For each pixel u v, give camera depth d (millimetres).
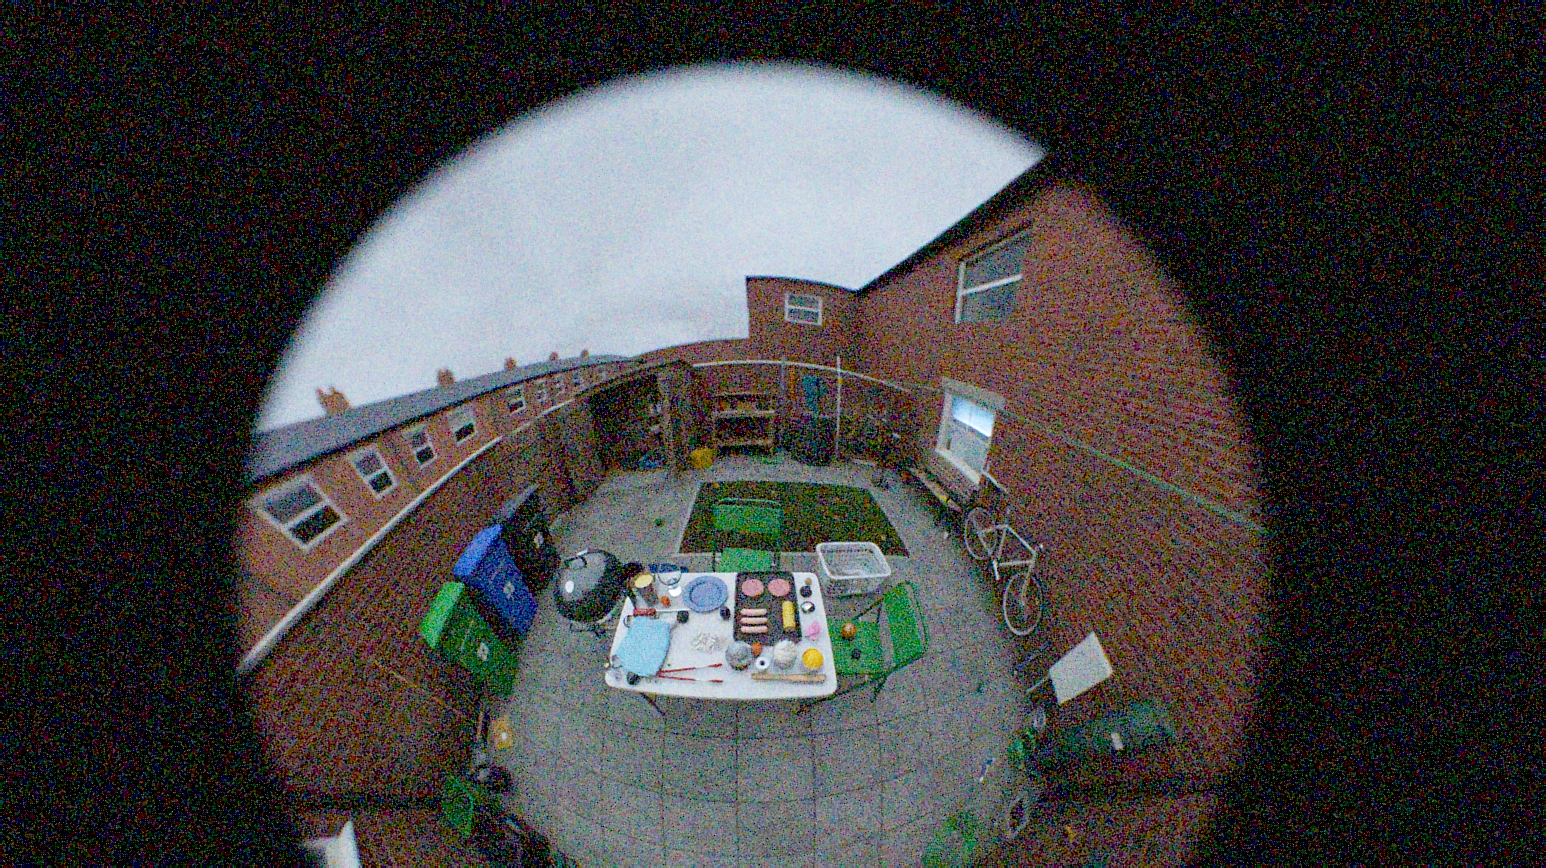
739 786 1133
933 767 1032
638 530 2682
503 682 1187
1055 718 600
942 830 597
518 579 1578
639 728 1343
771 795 1089
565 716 1289
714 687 872
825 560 2180
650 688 854
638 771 1133
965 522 2285
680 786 1104
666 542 2523
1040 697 919
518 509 1438
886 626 1866
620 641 979
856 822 881
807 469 3734
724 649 976
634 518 2853
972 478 2232
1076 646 551
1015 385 689
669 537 2576
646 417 3600
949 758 1038
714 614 1083
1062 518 752
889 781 1053
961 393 1703
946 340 1270
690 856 725
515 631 1576
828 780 1134
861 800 996
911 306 1337
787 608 1045
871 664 1196
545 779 858
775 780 1160
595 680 1533
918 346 1972
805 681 855
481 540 1072
